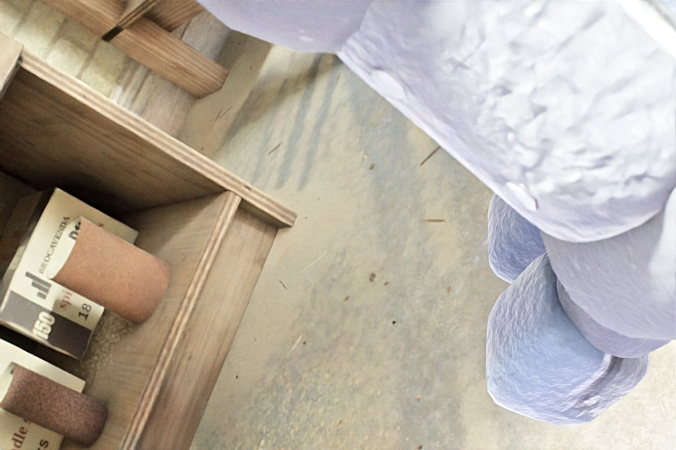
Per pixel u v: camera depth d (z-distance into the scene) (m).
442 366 0.646
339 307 0.799
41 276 1.011
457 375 0.627
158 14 1.298
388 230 0.796
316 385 0.766
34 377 0.847
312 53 1.154
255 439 0.802
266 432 0.793
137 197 1.073
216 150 1.267
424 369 0.660
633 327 0.050
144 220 1.089
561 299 0.084
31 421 0.849
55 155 1.035
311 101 1.077
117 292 0.890
